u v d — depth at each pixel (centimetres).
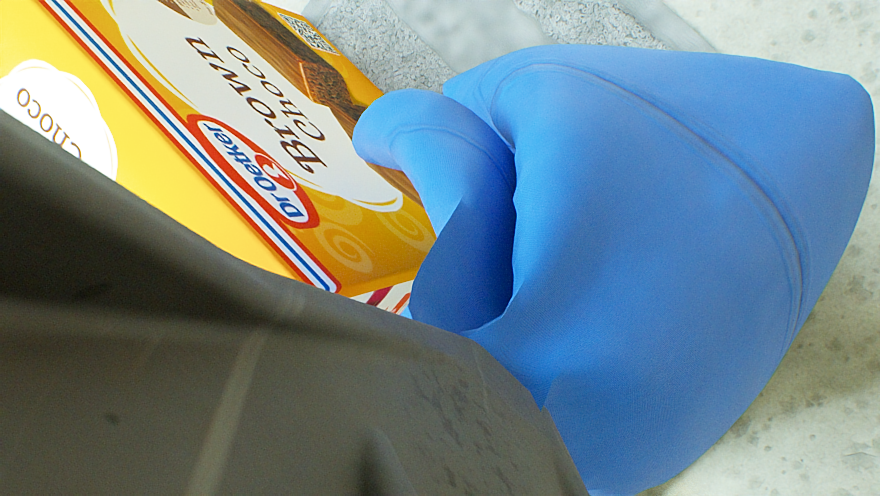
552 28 31.4
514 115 11.7
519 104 11.6
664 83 13.1
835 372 29.6
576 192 9.2
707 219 10.8
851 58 27.8
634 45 30.2
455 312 7.8
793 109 14.2
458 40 33.0
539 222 8.7
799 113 14.2
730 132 12.6
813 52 28.2
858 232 28.6
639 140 10.9
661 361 8.9
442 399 5.3
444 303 7.6
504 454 5.5
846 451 29.9
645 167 10.5
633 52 14.6
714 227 10.9
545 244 8.4
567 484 6.1
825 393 29.9
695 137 11.9
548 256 8.4
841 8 27.7
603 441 8.4
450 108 11.7
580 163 9.7
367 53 34.7
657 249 9.8
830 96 15.1
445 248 8.0
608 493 9.0
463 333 7.6
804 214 12.8
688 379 9.4
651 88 12.7
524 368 7.7
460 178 9.5
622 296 9.0
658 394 8.7
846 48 27.8
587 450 8.2
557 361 7.8
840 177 14.3
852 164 14.9
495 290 8.9
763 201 12.0
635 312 9.0
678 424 9.4
